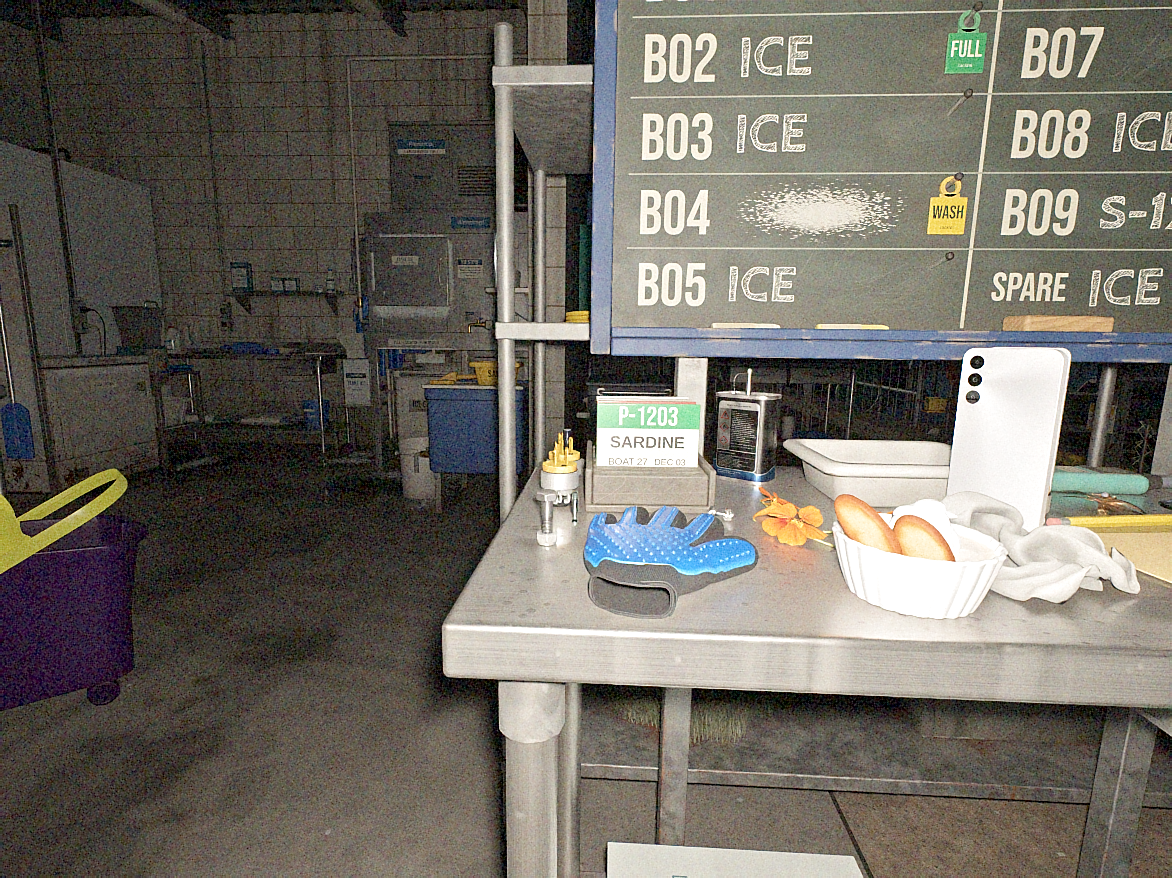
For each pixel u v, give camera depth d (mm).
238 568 2719
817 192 801
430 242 4376
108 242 5053
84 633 1633
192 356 5082
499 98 1007
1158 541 520
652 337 775
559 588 418
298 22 5190
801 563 470
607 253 824
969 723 1287
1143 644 349
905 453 742
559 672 366
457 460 3473
